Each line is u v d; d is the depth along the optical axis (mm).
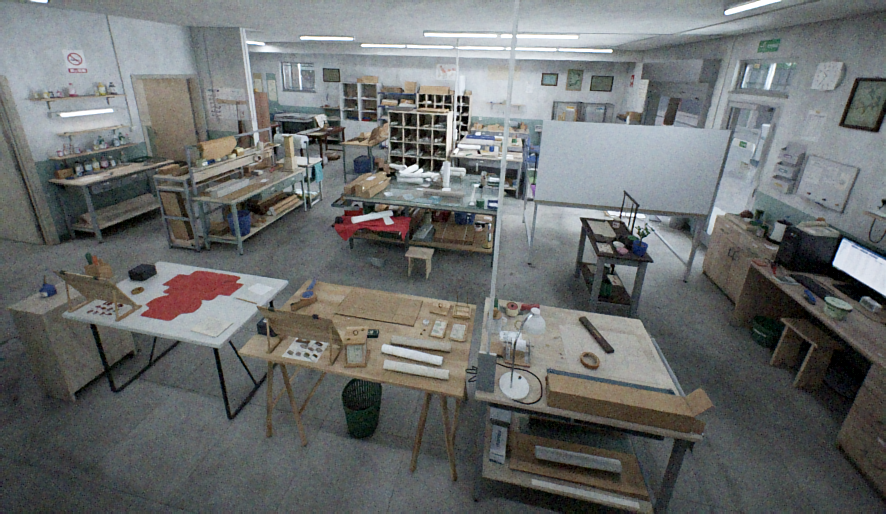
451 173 4920
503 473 1844
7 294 3412
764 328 3025
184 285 2494
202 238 4388
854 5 2631
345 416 2200
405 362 1870
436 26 4765
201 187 6502
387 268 4077
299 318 1803
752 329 3165
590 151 3746
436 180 4658
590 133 3694
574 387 1594
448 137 6500
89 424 2228
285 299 3478
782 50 3785
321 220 5285
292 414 2336
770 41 3970
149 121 6637
